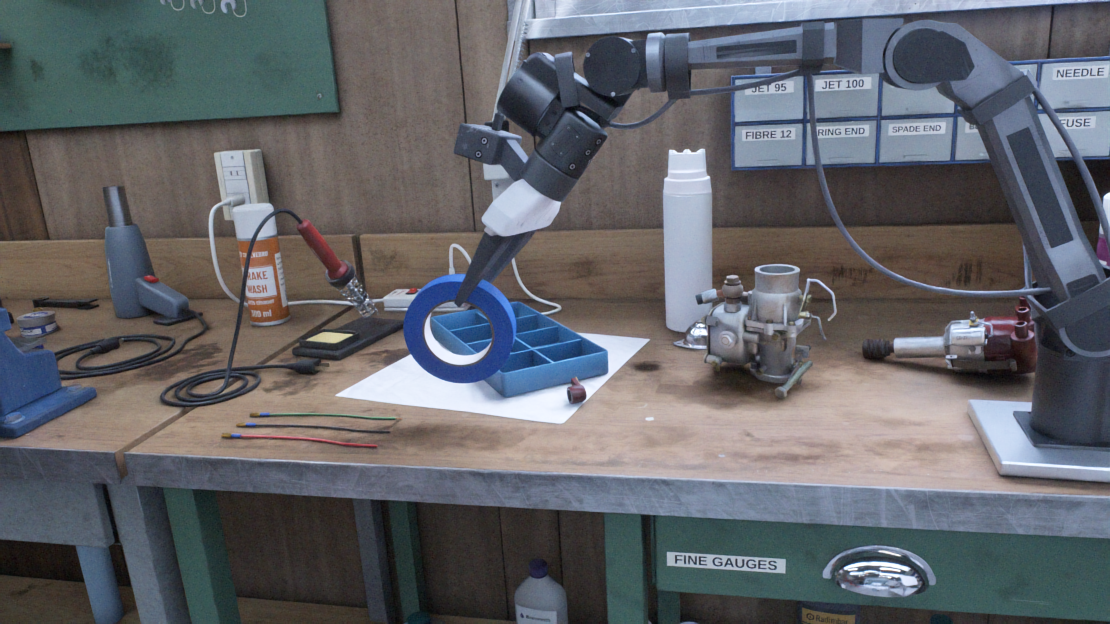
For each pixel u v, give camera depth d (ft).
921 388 3.032
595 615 5.208
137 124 4.881
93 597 5.362
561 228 4.529
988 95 2.210
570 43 4.237
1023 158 2.249
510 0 4.211
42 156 5.079
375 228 4.758
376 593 5.259
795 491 2.390
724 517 2.460
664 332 3.874
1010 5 3.727
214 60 4.613
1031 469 2.325
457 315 4.014
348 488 2.709
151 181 4.971
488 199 4.569
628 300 4.468
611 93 2.481
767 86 3.658
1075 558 2.360
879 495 2.341
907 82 2.229
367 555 5.187
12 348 3.175
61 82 4.850
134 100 4.786
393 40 4.423
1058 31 3.774
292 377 3.544
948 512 2.314
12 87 4.928
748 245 4.282
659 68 2.435
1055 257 2.284
